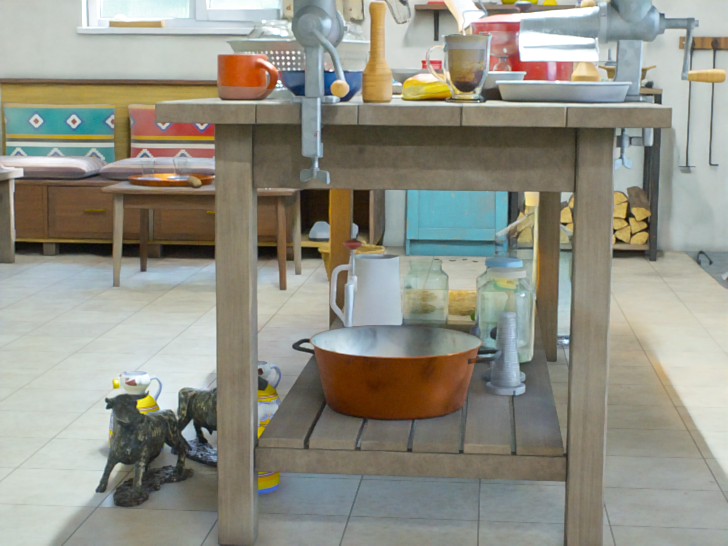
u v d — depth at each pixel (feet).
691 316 16.307
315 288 18.258
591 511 7.984
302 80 7.784
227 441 8.123
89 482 9.490
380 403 8.538
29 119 22.619
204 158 21.809
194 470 9.796
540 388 9.509
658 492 9.353
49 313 16.200
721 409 11.720
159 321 15.725
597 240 7.761
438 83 8.315
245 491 8.157
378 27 7.601
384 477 9.658
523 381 9.725
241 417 8.095
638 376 12.997
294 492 9.295
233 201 7.917
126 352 13.952
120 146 23.053
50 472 9.722
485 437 8.203
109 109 22.594
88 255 21.436
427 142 7.809
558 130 7.733
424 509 8.949
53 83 22.909
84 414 11.390
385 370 8.451
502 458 8.038
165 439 9.430
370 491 9.329
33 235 21.186
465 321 11.690
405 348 9.457
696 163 22.300
